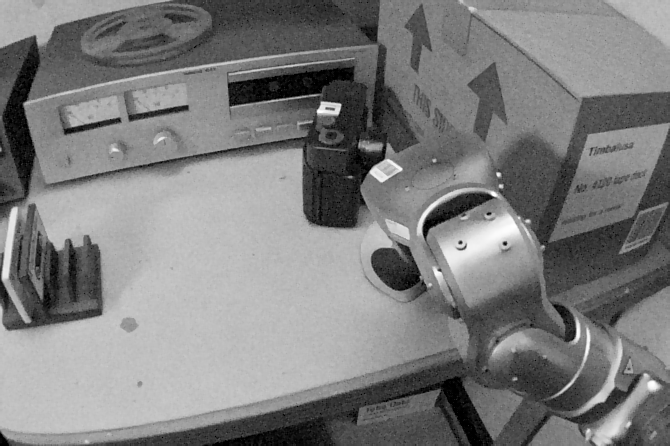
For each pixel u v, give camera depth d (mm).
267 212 594
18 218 461
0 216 563
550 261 469
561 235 446
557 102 375
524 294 238
